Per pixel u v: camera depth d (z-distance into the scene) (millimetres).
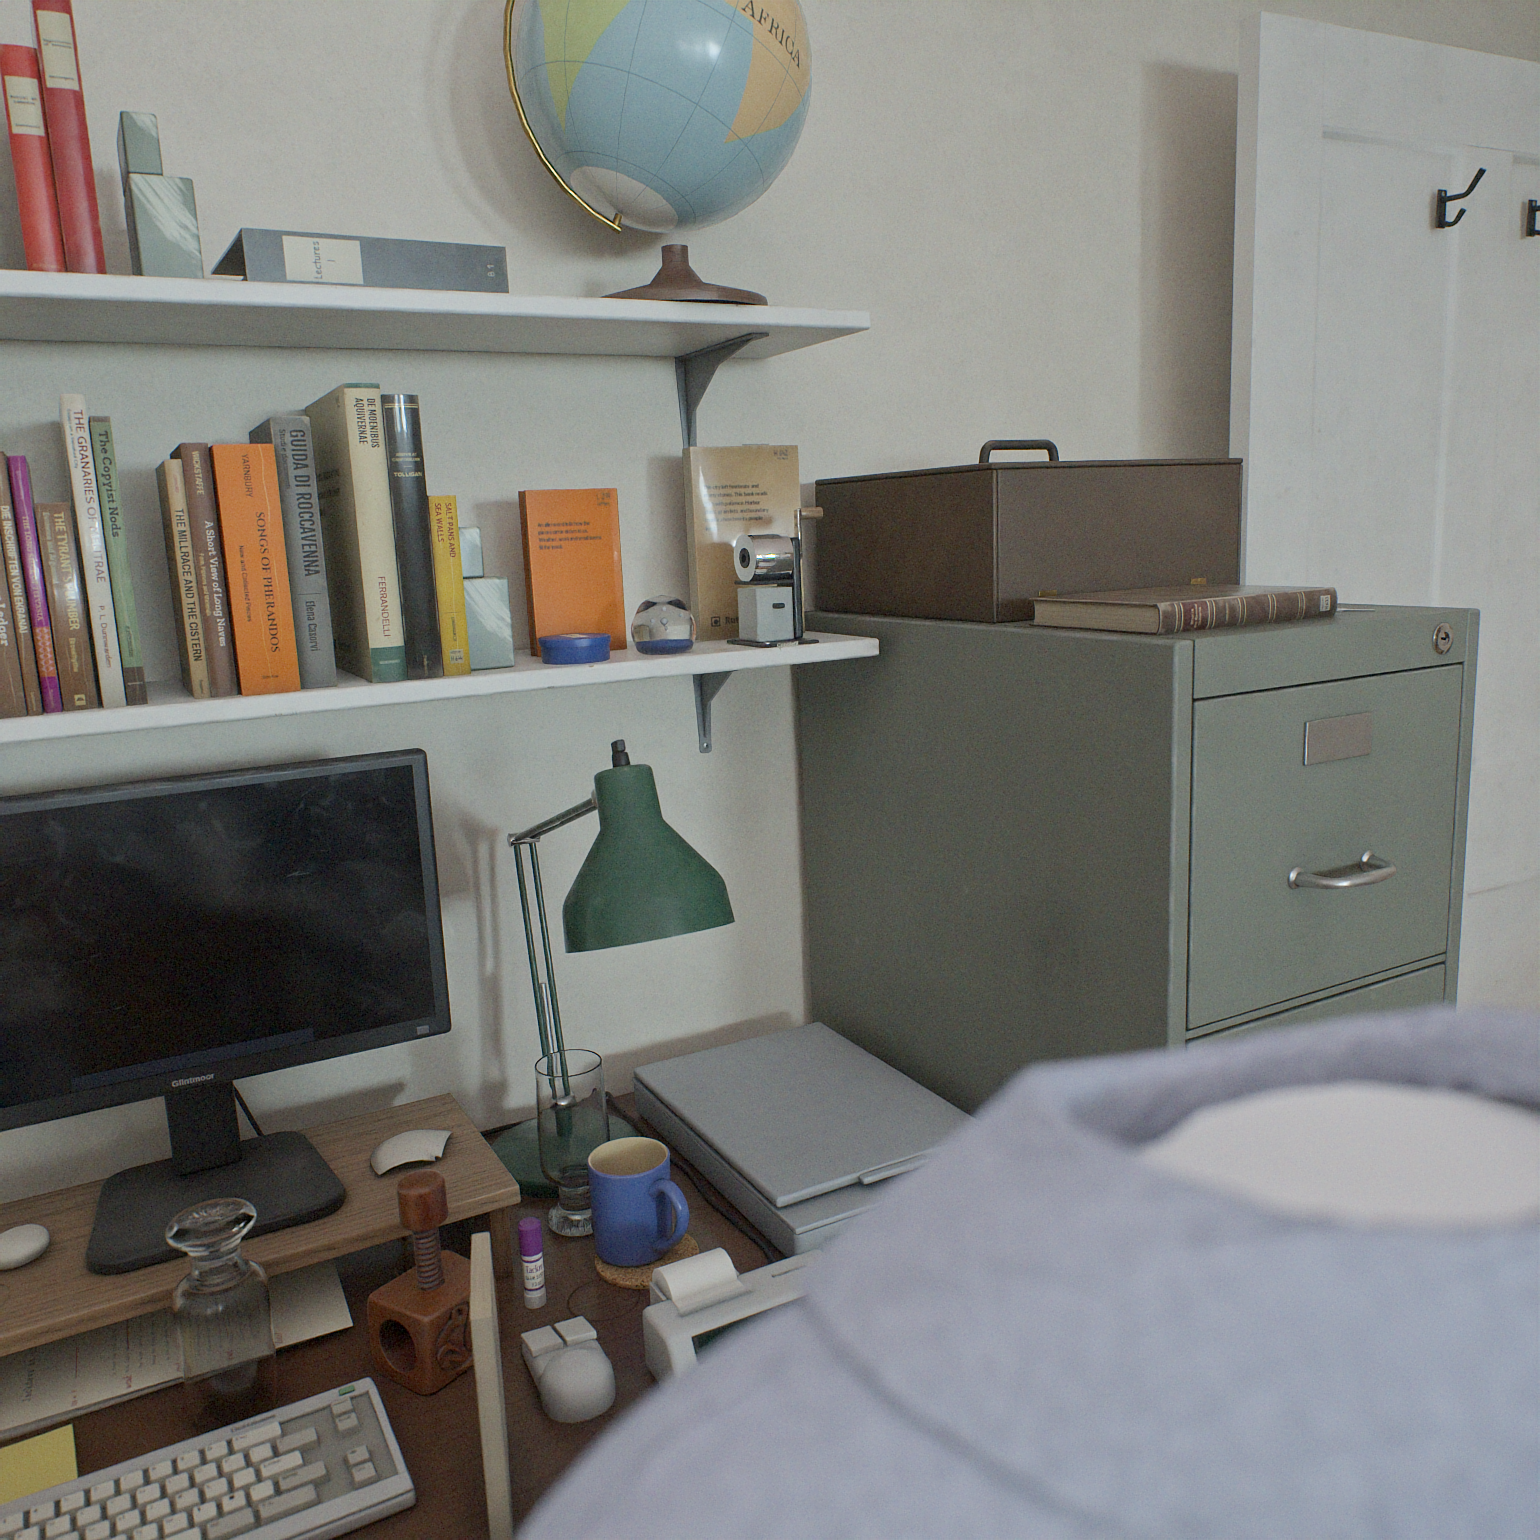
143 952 1115
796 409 1604
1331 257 1746
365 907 1201
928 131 1637
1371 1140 311
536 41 1208
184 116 1243
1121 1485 232
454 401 1404
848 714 1536
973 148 1672
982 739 1310
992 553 1301
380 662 1187
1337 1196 287
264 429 1160
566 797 1533
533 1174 1365
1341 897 1212
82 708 1082
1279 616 1189
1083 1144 270
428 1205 1052
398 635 1192
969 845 1353
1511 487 1983
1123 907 1158
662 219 1299
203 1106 1203
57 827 1068
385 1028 1228
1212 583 1455
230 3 1248
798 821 1693
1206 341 1913
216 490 1110
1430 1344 237
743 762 1641
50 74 1005
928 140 1639
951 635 1335
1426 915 1279
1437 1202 282
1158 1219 254
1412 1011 1291
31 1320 1013
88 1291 1049
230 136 1265
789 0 1225
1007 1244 262
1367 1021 364
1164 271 1855
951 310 1692
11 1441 1015
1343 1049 363
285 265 1101
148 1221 1128
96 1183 1229
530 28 1214
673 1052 1653
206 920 1135
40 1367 1089
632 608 1538
